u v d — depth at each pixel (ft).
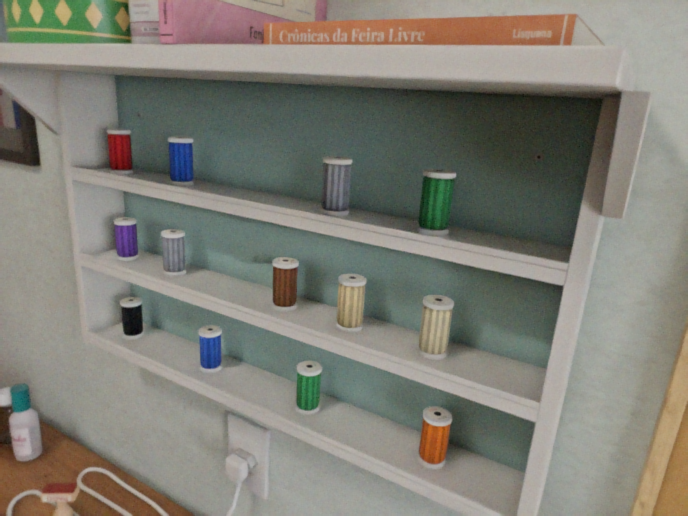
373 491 2.070
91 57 1.350
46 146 2.693
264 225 2.000
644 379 1.441
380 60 0.937
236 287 2.039
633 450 1.503
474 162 1.517
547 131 1.394
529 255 1.253
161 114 2.151
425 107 1.555
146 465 2.921
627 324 1.431
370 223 1.562
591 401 1.532
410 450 1.740
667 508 1.451
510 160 1.463
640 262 1.378
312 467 2.221
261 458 2.338
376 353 1.557
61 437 3.172
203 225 2.177
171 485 2.835
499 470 1.671
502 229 1.521
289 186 1.892
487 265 1.311
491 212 1.526
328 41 1.096
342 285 1.672
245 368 2.192
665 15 1.227
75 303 2.908
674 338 1.379
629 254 1.387
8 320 3.390
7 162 2.931
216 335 2.097
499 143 1.467
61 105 2.082
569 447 1.602
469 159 1.523
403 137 1.615
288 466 2.297
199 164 2.105
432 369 1.468
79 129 2.152
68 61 1.403
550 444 1.350
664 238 1.336
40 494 2.702
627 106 0.860
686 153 1.269
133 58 1.269
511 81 0.831
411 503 1.983
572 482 1.624
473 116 1.487
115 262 2.237
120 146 2.109
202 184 2.033
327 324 1.757
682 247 1.320
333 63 0.988
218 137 2.016
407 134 1.605
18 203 2.974
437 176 1.410
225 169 2.037
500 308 1.581
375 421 1.886
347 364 1.948
